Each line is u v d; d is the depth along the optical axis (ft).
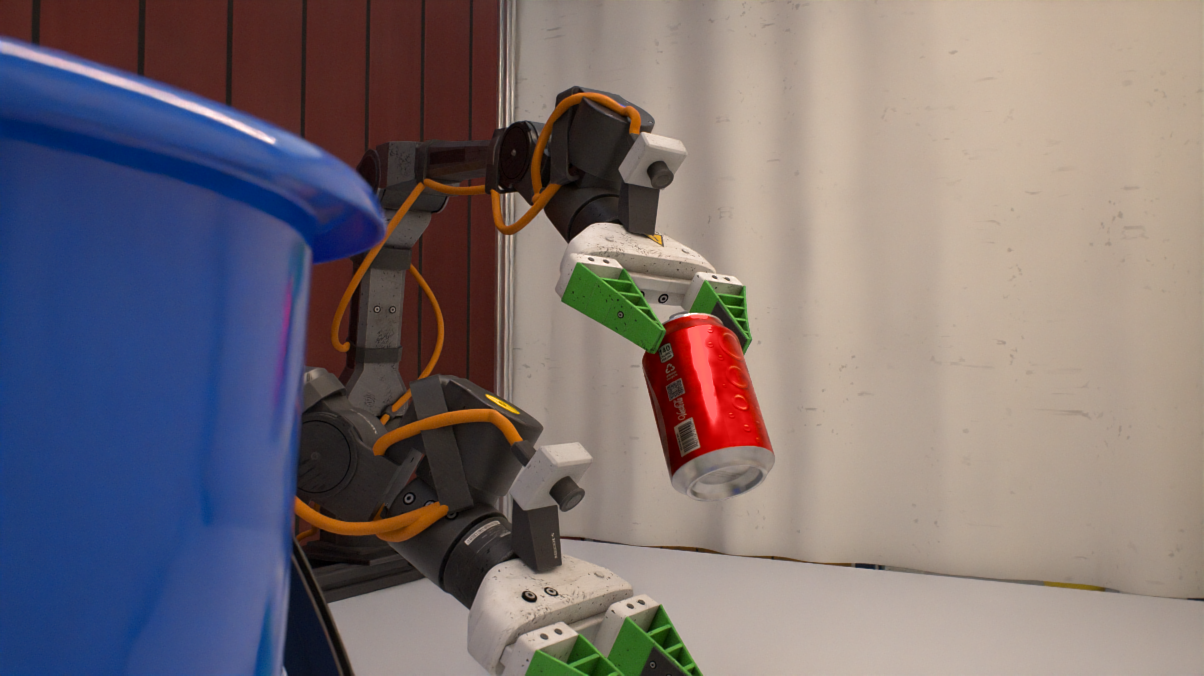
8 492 0.420
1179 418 3.546
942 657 2.761
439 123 6.571
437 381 2.001
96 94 0.396
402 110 6.260
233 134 0.461
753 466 2.032
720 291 2.443
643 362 2.212
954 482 3.913
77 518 0.449
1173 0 3.618
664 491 4.537
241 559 0.570
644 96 4.628
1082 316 3.741
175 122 0.428
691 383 2.085
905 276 4.051
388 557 3.563
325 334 5.676
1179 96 3.600
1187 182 3.584
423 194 3.517
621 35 4.696
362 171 3.521
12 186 0.415
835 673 2.609
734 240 4.366
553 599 1.806
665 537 4.526
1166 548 3.532
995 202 3.880
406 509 1.985
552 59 4.902
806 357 4.211
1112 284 3.657
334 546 3.681
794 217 4.272
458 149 3.091
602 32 4.748
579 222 2.507
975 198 3.913
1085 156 3.738
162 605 0.499
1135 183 3.617
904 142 4.058
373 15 6.043
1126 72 3.645
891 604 3.396
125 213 0.464
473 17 6.901
